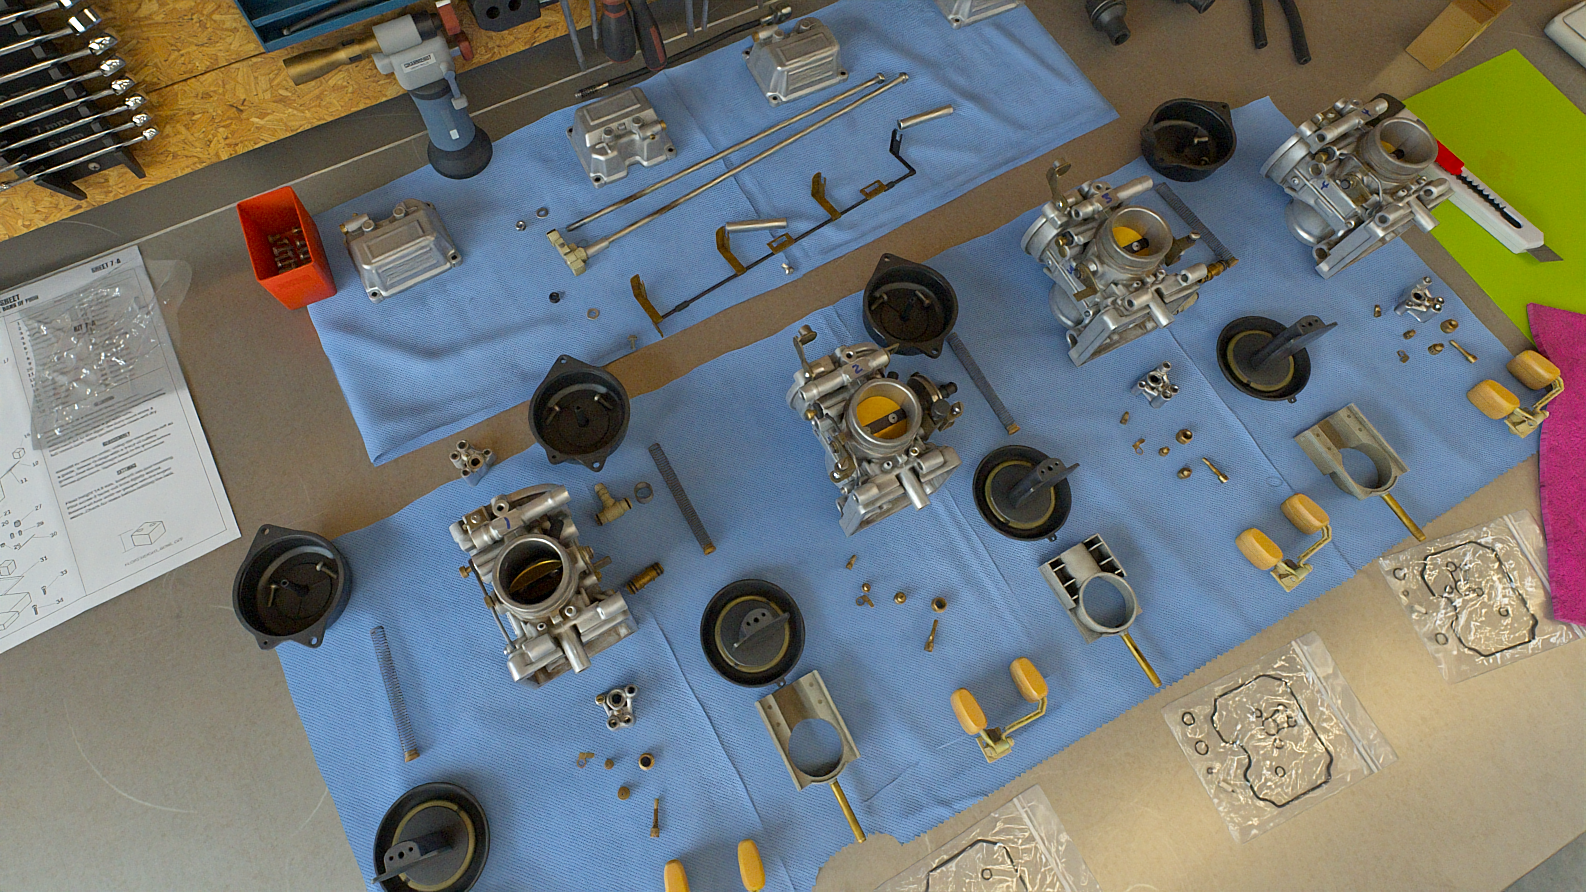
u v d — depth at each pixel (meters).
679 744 0.549
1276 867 0.530
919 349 0.626
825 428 0.560
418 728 0.549
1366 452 0.626
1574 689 0.572
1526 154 0.730
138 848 0.522
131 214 0.652
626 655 0.568
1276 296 0.676
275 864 0.521
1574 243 0.698
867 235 0.689
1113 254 0.579
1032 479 0.560
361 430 0.621
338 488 0.606
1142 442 0.626
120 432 0.614
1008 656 0.572
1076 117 0.731
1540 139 0.736
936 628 0.578
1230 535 0.605
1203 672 0.571
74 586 0.574
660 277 0.672
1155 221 0.586
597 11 0.675
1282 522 0.609
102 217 0.643
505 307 0.660
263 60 0.579
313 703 0.554
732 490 0.610
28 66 0.494
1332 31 0.777
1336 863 0.531
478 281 0.666
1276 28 0.777
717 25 0.767
